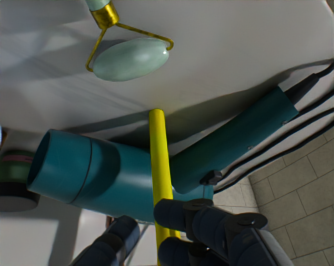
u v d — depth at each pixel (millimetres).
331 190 541
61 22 155
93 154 190
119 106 215
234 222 82
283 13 181
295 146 340
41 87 187
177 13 166
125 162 204
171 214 106
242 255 63
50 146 171
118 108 217
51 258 254
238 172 364
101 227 317
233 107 244
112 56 155
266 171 708
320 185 568
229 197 608
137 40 160
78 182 171
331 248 478
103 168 187
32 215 268
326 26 198
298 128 296
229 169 347
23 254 240
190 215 100
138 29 153
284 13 181
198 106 233
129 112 223
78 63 178
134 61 153
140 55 153
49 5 146
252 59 206
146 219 203
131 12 160
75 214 305
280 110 209
